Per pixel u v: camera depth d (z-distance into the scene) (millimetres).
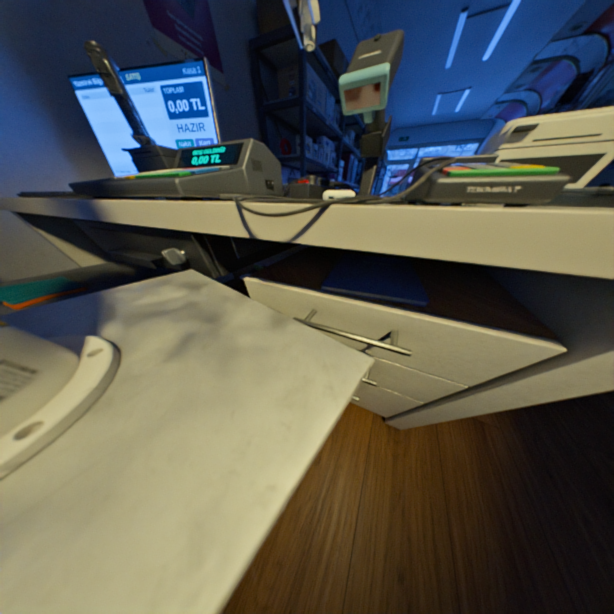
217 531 59
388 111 4050
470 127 4604
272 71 1290
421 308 214
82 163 714
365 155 376
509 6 1881
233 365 118
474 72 2868
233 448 79
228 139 1189
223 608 290
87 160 722
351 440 494
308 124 1570
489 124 4455
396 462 453
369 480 424
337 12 1645
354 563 327
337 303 239
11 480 69
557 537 354
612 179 1173
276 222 154
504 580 314
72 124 663
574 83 1808
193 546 56
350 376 111
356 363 120
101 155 748
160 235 263
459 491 409
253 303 188
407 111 4147
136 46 726
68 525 60
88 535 58
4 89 541
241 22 1014
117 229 307
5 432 75
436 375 264
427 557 333
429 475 432
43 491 67
